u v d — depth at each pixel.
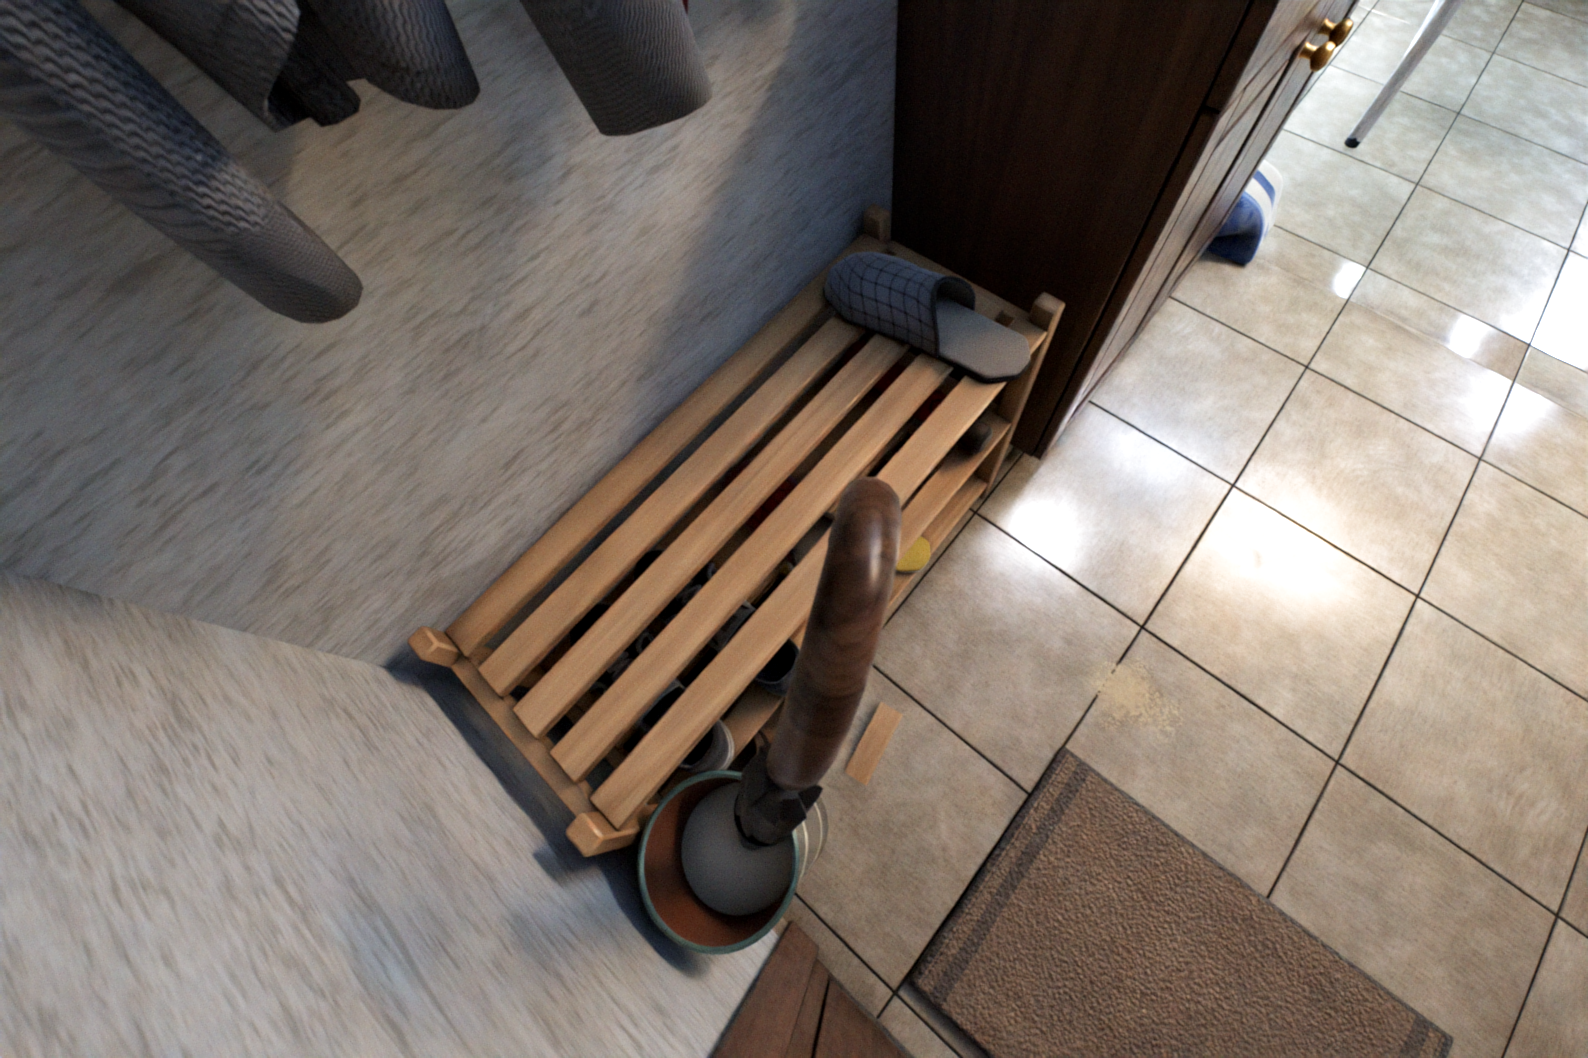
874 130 0.708
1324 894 0.830
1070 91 0.562
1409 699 0.924
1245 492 1.090
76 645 0.315
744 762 0.878
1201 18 0.453
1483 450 1.085
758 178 0.607
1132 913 0.836
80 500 0.327
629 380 0.634
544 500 0.639
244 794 0.326
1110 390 1.198
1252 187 1.234
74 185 0.259
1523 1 1.634
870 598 0.191
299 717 0.422
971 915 0.846
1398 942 0.798
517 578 0.622
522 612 0.722
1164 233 0.628
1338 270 1.277
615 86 0.248
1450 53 1.552
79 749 0.268
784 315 0.737
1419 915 0.808
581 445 0.635
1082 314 0.752
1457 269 1.256
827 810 0.931
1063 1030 0.787
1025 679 0.987
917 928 0.857
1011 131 0.633
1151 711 0.951
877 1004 0.823
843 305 0.706
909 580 1.001
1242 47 0.451
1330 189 1.376
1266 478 1.096
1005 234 0.740
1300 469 1.098
